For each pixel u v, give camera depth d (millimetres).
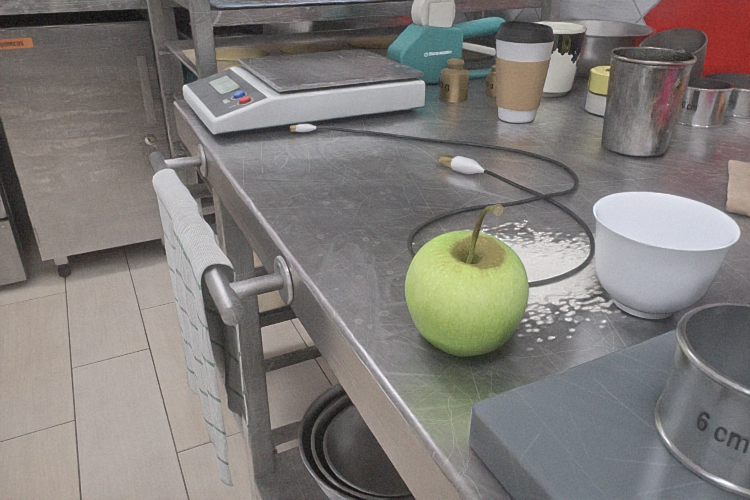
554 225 473
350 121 718
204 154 650
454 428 282
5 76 1676
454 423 284
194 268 456
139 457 1354
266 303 1167
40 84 1721
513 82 687
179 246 502
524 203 510
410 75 724
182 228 501
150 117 1859
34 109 1741
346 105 701
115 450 1371
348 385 360
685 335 230
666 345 298
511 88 692
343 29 1503
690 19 926
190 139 722
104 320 1818
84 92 1780
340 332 354
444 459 266
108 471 1319
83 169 1868
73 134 1814
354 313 364
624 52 627
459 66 785
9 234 1867
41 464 1334
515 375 315
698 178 564
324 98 685
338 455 1045
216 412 520
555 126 707
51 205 1870
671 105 584
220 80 754
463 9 1021
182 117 744
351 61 783
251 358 945
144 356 1669
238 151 621
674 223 378
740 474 217
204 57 844
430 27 841
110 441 1395
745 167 570
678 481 225
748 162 603
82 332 1764
